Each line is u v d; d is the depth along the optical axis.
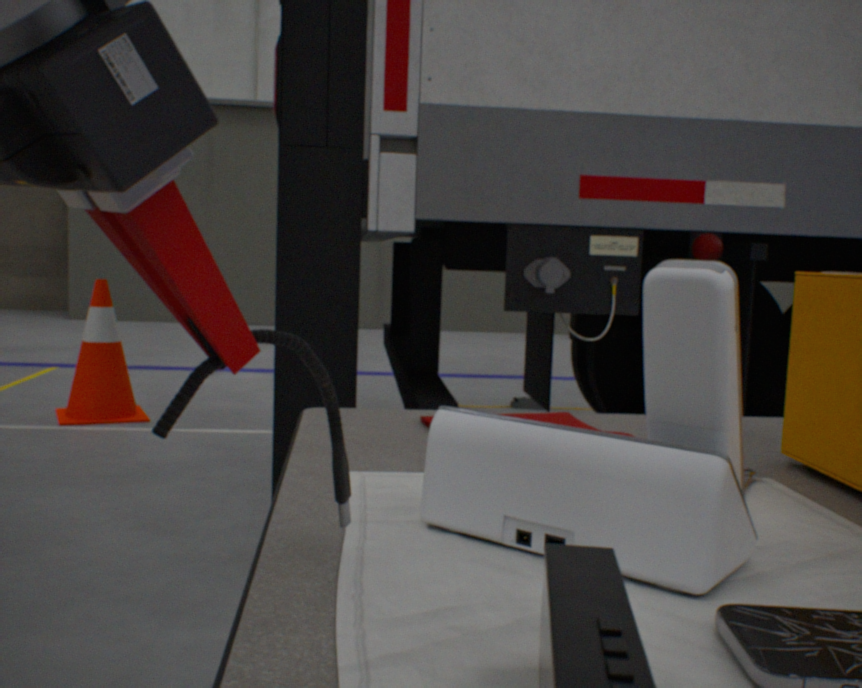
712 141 1.930
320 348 1.907
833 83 1.945
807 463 0.730
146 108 0.321
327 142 1.861
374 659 0.371
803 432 0.737
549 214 1.915
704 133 1.927
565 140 1.901
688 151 1.928
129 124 0.318
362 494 0.620
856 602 0.455
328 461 0.716
